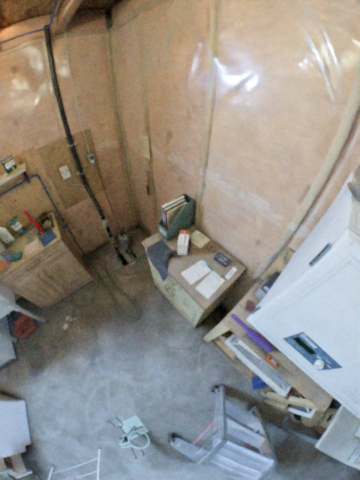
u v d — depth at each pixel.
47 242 1.179
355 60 0.147
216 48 0.443
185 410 1.049
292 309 0.312
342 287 0.194
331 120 0.344
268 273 0.932
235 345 1.002
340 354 0.228
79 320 1.567
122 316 1.636
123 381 1.208
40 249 1.137
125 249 2.210
